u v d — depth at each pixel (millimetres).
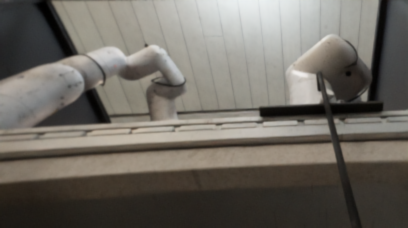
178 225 417
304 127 353
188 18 1930
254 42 2017
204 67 2112
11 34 1167
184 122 397
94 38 2001
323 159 316
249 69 2123
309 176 321
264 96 2243
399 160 311
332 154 323
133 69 932
